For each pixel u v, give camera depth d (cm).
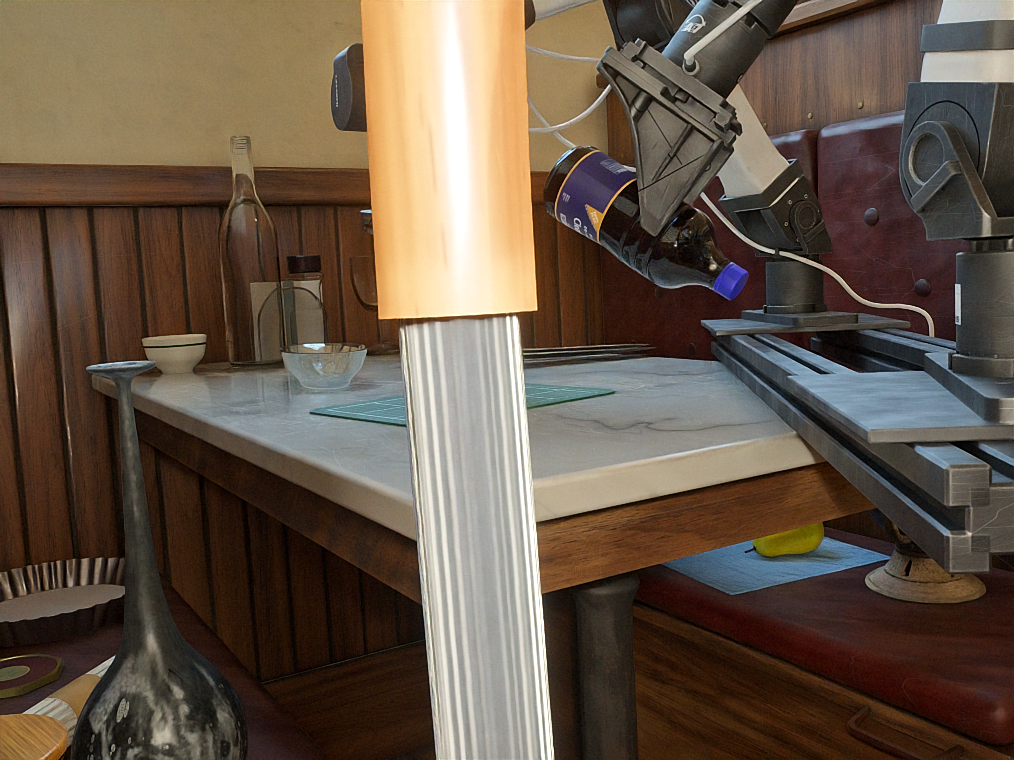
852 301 137.7
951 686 87.9
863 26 138.7
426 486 10.7
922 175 47.1
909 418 40.4
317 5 161.1
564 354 122.3
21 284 140.1
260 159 157.7
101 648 107.1
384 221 10.4
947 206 45.3
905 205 128.9
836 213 138.6
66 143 142.5
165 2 148.5
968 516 34.0
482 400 10.5
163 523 153.0
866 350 97.8
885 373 56.3
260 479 88.1
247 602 160.7
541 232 186.8
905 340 84.2
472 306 10.2
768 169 102.7
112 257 146.4
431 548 10.8
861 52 139.4
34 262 140.9
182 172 149.2
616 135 188.7
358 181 164.5
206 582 157.0
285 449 68.9
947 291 124.9
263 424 81.2
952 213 45.0
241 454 78.0
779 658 106.6
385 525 54.3
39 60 139.9
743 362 96.0
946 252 124.5
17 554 142.1
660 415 75.2
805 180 104.6
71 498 145.6
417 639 178.1
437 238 10.1
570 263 190.8
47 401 142.9
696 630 116.6
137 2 146.4
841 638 99.4
